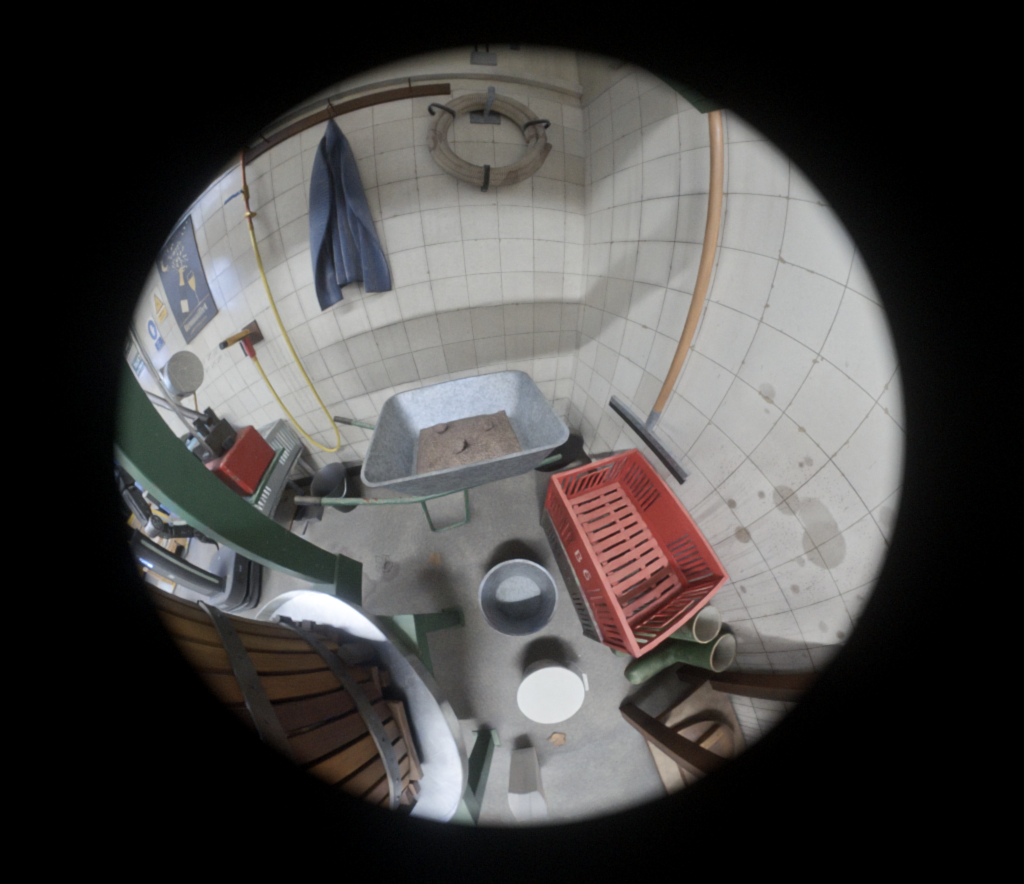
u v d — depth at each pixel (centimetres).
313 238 30.4
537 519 102.7
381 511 106.0
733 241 17.0
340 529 94.4
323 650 17.5
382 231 45.4
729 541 35.6
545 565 84.5
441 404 101.3
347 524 97.5
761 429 26.9
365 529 96.5
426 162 30.0
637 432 67.4
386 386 91.8
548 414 78.8
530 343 98.4
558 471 125.0
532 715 27.4
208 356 32.7
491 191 44.8
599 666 47.0
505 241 61.5
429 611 68.2
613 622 37.3
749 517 30.1
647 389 64.5
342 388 83.4
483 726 29.7
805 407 15.2
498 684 45.0
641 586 53.3
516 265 69.9
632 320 61.0
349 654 20.1
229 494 16.9
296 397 75.0
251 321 40.7
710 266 23.6
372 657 25.0
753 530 28.3
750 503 30.2
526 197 48.6
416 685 22.6
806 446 15.6
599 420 100.9
